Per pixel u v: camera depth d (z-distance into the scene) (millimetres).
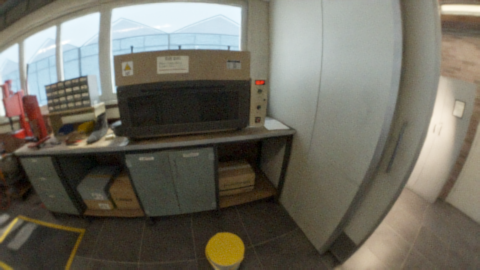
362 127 646
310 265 796
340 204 776
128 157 884
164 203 1085
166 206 1101
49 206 715
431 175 902
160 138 994
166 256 884
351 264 692
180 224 1222
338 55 737
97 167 1221
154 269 753
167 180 1027
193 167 1054
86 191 905
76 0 716
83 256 616
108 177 1110
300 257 883
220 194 1415
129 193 1062
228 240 884
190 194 1126
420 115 365
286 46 1234
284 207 1453
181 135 1060
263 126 1289
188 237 1095
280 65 1376
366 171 614
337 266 721
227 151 1816
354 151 702
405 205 1020
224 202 1347
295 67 1167
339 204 784
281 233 1142
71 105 875
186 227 1197
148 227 1123
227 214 1386
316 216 986
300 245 993
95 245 764
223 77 940
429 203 837
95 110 988
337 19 665
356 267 650
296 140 1256
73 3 697
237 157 1885
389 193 515
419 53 314
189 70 864
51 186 695
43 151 611
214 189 1176
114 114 1248
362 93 626
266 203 1528
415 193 1115
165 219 1252
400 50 365
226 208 1465
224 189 1403
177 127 960
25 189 785
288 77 1282
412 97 399
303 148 1169
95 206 979
